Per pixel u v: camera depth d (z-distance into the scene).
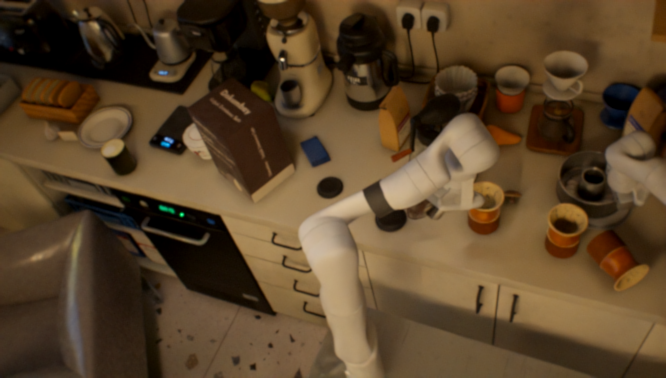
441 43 2.019
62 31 2.491
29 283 2.193
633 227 1.662
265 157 1.812
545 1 1.754
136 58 2.423
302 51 1.951
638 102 1.723
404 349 1.704
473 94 1.912
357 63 1.904
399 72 2.173
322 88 2.103
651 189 1.268
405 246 1.725
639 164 1.285
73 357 1.865
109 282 2.136
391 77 2.162
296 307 2.415
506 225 1.722
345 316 1.234
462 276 1.737
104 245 2.203
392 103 1.818
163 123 2.138
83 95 2.221
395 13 1.988
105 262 2.161
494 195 1.664
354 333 1.309
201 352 2.587
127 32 2.556
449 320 2.002
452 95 1.609
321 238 1.068
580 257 1.629
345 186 1.887
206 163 2.027
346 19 1.891
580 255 1.633
